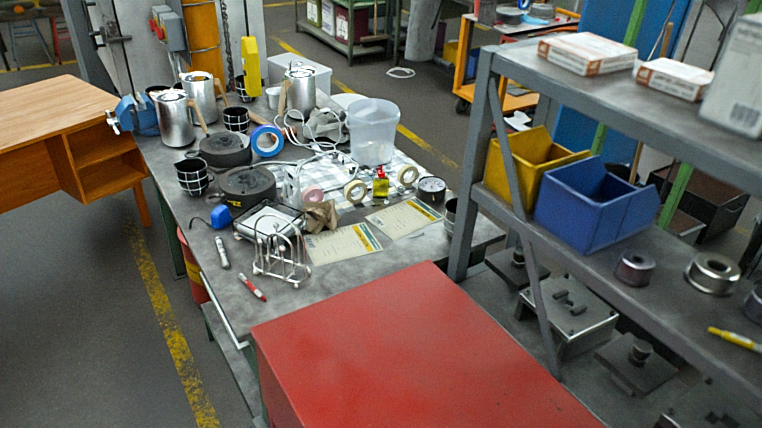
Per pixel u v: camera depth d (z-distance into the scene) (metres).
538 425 1.076
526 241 1.224
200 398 2.162
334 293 1.419
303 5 7.147
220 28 2.794
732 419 1.077
